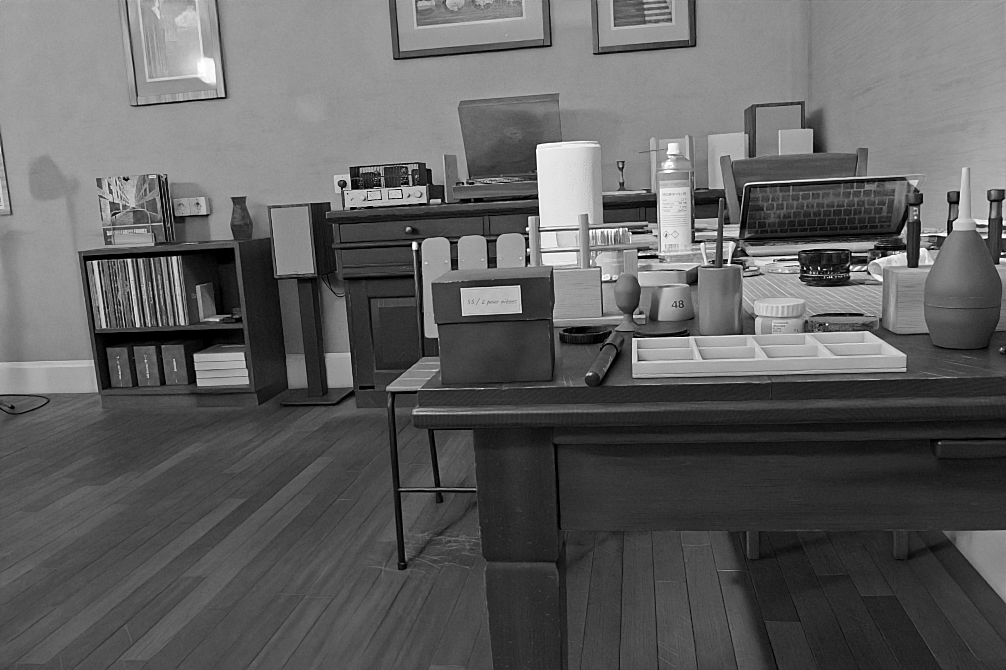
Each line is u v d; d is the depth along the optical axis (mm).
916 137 2139
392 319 3454
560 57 3560
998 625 1565
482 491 681
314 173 3818
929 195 2061
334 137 3773
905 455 631
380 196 3343
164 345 3776
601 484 673
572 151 1461
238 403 3705
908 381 547
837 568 1844
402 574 1949
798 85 3434
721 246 711
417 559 2027
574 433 613
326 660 1595
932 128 2021
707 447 654
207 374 3741
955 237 621
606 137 3591
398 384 1930
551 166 1478
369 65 3690
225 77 3800
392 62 3672
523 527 681
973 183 1786
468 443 2956
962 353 611
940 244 1416
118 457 3026
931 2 1988
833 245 1448
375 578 1936
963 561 1834
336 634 1691
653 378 592
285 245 3530
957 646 1506
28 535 2310
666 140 3290
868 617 1630
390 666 1563
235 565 2047
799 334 664
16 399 4121
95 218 4028
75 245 4070
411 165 3743
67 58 3901
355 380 3527
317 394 3722
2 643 1715
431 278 2252
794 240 1611
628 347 711
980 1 1706
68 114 3952
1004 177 1632
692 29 3435
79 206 4029
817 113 3280
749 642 1570
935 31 1971
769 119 3143
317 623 1740
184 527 2314
